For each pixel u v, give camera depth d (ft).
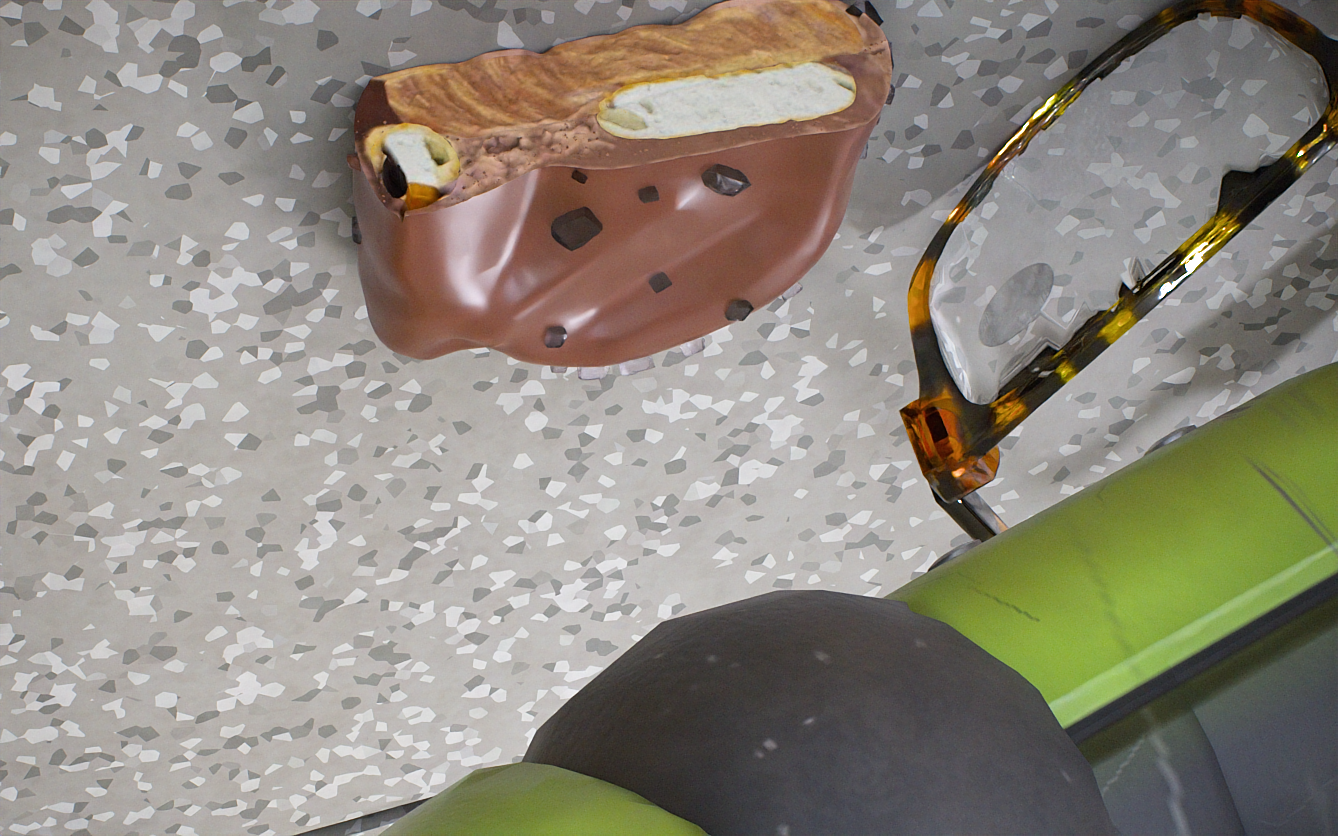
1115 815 0.350
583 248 1.116
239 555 1.295
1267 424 0.381
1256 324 1.319
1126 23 1.181
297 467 1.264
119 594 1.298
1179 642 0.361
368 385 1.239
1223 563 0.367
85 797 1.389
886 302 1.264
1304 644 0.364
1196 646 0.361
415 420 1.258
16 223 1.142
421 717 1.396
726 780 0.338
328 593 1.324
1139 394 1.336
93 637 1.314
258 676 1.353
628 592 1.363
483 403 1.259
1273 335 1.326
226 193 1.152
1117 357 1.316
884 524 1.364
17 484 1.239
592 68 1.123
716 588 1.373
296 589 1.318
